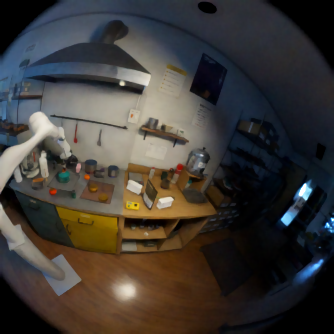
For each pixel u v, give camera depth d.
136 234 0.982
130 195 0.887
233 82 0.988
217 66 0.869
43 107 0.638
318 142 0.765
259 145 1.459
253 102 1.164
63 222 0.625
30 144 0.230
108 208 0.691
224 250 1.438
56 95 0.646
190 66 0.843
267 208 2.127
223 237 1.716
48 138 0.795
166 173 1.301
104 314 0.340
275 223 2.446
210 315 0.456
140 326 0.316
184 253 1.308
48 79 0.463
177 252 1.303
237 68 0.899
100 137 0.971
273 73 0.588
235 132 1.322
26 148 0.219
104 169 1.065
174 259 1.193
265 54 0.428
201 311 0.527
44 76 0.397
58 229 0.604
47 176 0.652
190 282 0.910
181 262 1.168
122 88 0.829
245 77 0.969
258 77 0.843
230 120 1.222
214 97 1.044
